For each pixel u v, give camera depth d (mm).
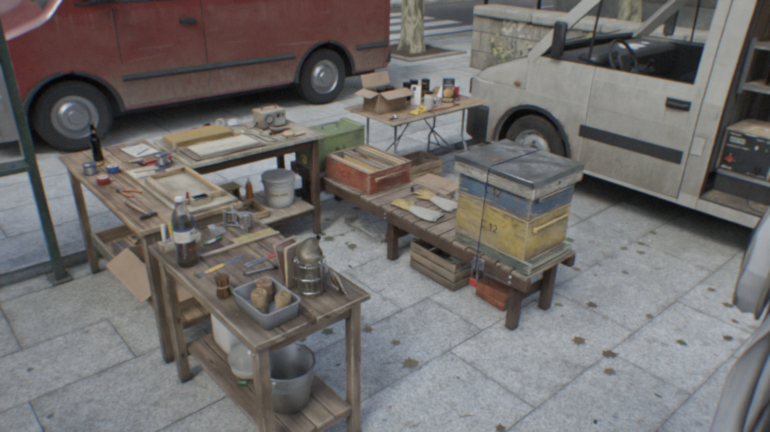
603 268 4198
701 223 4883
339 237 4546
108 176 3294
